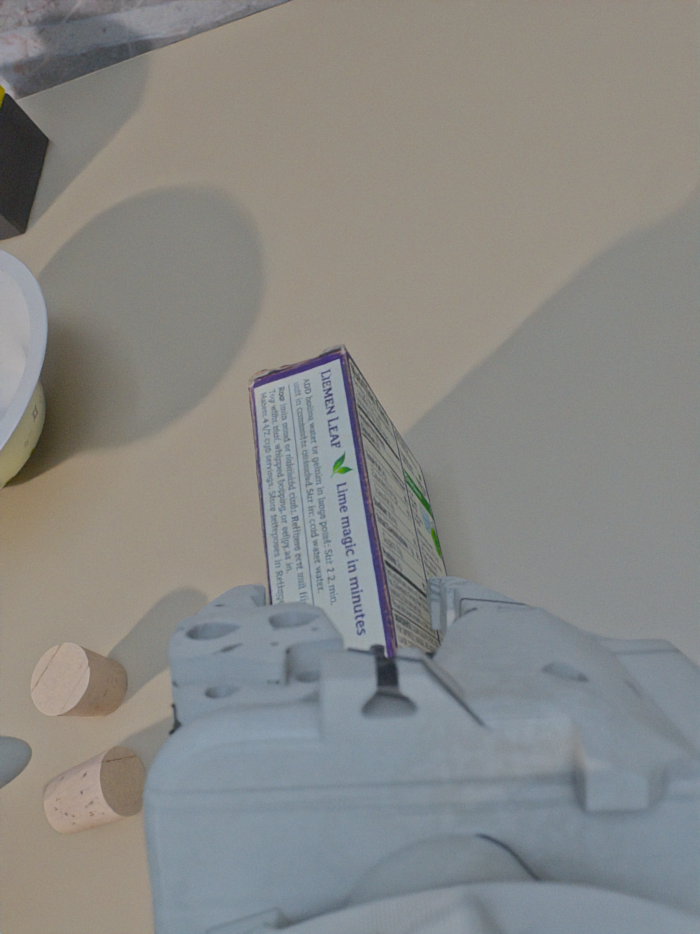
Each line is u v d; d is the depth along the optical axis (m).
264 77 0.354
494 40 0.309
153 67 0.392
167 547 0.261
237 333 0.291
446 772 0.067
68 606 0.265
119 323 0.318
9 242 0.372
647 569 0.201
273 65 0.355
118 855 0.221
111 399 0.301
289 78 0.347
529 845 0.068
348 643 0.146
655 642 0.098
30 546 0.283
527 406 0.234
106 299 0.327
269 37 0.366
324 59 0.343
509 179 0.275
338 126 0.321
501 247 0.263
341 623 0.148
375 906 0.058
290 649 0.082
